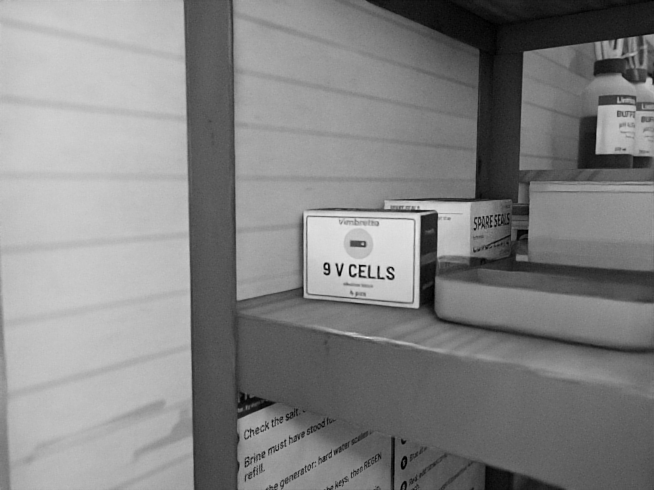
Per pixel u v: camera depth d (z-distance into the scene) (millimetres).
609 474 227
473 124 659
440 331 303
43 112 283
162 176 339
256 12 389
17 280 279
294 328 316
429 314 342
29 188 280
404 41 535
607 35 607
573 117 949
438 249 450
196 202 349
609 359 256
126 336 327
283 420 421
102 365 316
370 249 365
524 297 291
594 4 591
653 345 263
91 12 299
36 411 290
